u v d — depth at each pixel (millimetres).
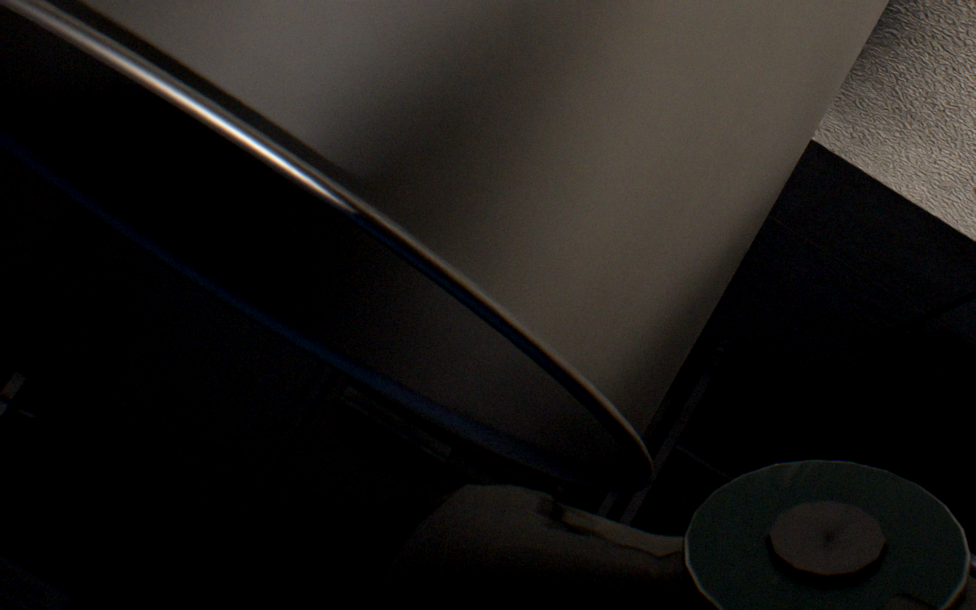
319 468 5147
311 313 220
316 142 135
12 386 5202
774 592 84
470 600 85
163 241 217
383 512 5159
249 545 5035
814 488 91
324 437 5176
